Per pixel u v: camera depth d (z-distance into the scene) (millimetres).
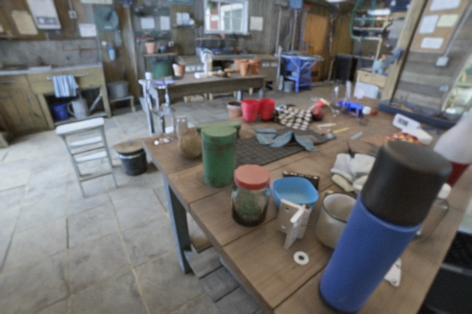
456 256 1018
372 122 1101
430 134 995
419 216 193
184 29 3949
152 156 740
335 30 6316
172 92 1785
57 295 1024
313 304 318
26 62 2831
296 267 379
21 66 2617
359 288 260
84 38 3098
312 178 595
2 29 2516
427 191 178
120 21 3294
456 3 1928
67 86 2793
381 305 311
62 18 2860
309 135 873
